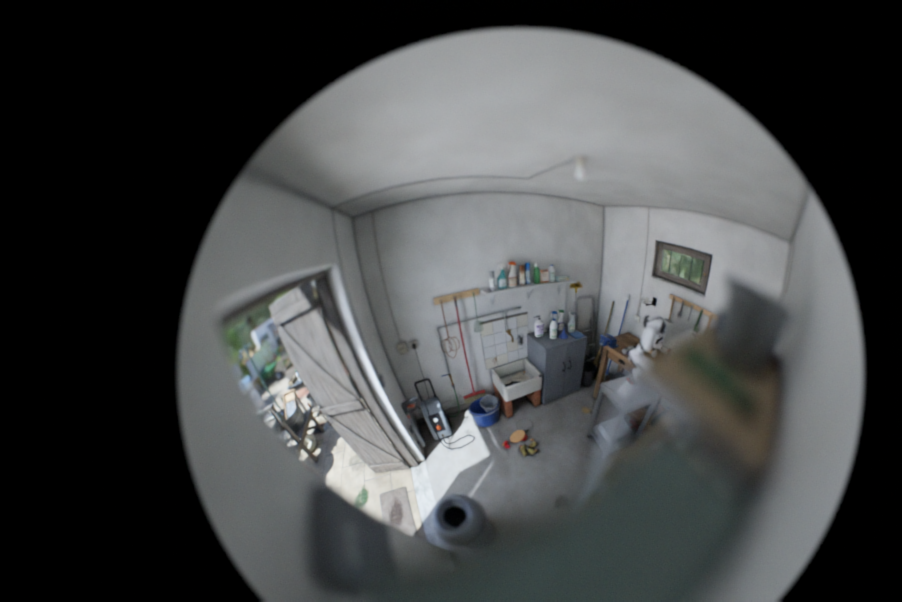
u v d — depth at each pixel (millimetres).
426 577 128
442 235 1572
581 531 174
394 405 1711
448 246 1658
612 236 2175
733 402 269
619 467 235
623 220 1908
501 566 148
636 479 215
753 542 71
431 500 1729
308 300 813
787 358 283
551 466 2057
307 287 778
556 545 165
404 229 1374
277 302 694
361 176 497
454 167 782
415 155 512
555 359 2445
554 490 1830
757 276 821
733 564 74
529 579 135
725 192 459
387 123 215
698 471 200
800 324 211
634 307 2337
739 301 298
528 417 2638
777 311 201
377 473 1908
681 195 851
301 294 776
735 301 313
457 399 2476
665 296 1868
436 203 1366
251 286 193
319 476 408
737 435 210
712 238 1083
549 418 2606
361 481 1781
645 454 244
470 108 265
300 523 223
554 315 2509
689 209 1103
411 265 1593
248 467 134
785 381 247
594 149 569
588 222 2102
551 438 2355
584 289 2648
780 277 601
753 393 276
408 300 1755
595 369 2891
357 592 236
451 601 110
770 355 266
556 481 1909
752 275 866
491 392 2856
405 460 1942
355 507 443
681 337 1844
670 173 583
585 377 2954
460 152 600
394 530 717
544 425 2519
